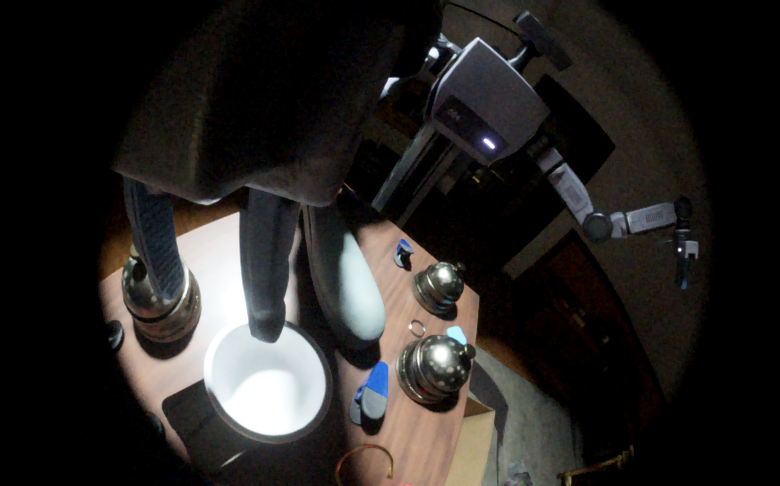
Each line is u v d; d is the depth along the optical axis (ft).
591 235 1.481
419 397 0.679
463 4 3.955
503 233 13.679
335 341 0.724
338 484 0.302
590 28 1.942
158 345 0.252
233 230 0.742
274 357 0.492
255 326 0.219
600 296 6.117
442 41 1.074
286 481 0.237
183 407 0.192
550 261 6.612
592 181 5.200
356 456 0.420
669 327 4.054
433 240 6.136
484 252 8.165
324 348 0.676
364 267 0.795
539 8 2.262
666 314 4.657
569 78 4.054
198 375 0.312
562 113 8.305
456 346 0.745
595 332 5.931
